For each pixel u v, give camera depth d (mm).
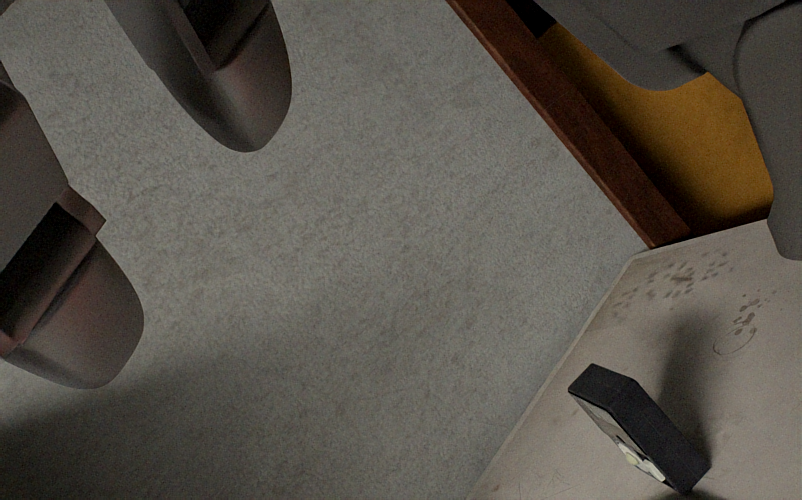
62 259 127
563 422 765
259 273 754
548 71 965
